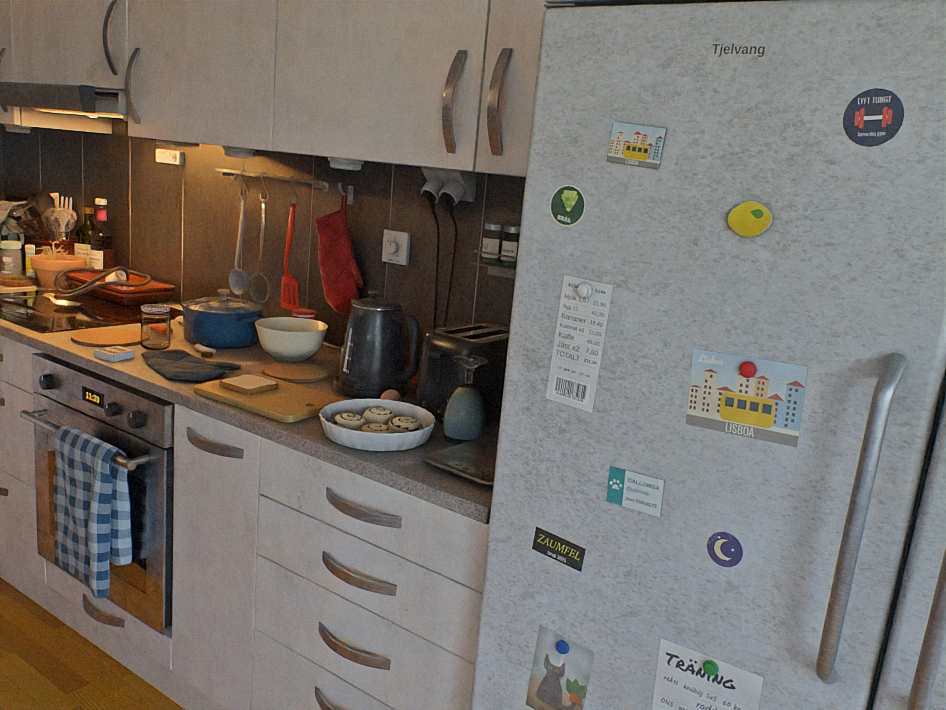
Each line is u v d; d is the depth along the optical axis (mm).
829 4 970
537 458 1292
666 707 1218
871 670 1045
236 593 1877
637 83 1117
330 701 1736
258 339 2364
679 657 1194
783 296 1043
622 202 1152
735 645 1142
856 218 982
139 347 2217
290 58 1917
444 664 1532
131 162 2898
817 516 1055
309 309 2431
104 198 3024
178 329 2466
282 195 2477
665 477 1170
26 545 2450
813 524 1059
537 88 1207
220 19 2038
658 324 1145
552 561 1302
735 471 1109
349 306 2346
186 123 2168
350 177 2308
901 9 927
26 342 2238
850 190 982
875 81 951
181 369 2010
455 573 1486
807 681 1091
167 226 2826
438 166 1711
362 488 1596
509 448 1321
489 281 2083
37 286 2906
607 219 1169
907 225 952
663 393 1155
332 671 1719
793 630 1092
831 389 1024
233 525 1850
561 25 1170
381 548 1592
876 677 1099
